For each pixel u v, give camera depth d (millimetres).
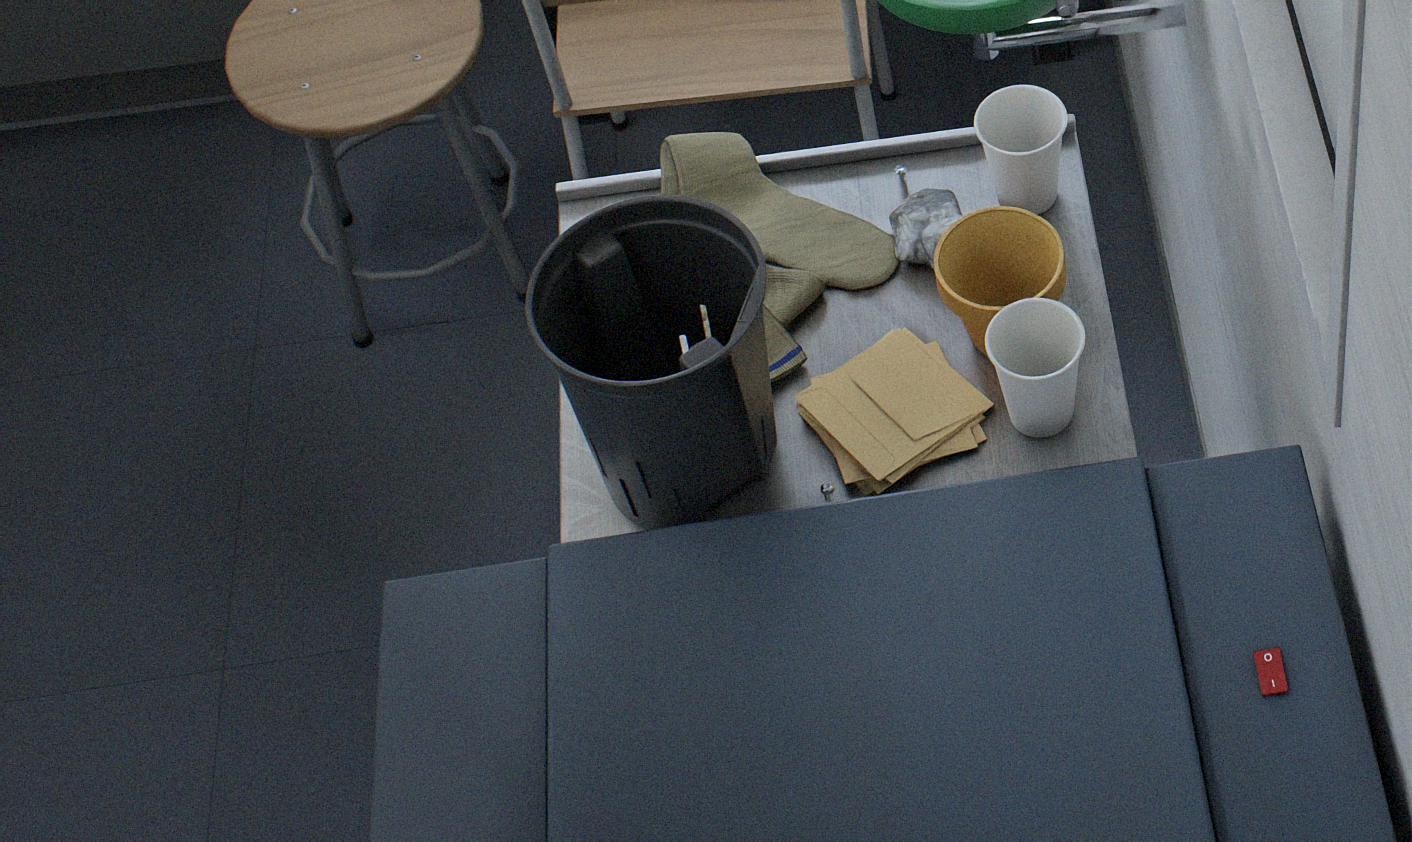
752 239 2167
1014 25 2709
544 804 2038
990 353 2263
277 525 3334
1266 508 2220
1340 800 2032
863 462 2296
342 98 3226
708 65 3258
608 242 2193
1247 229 2604
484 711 2095
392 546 3310
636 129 3799
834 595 2143
